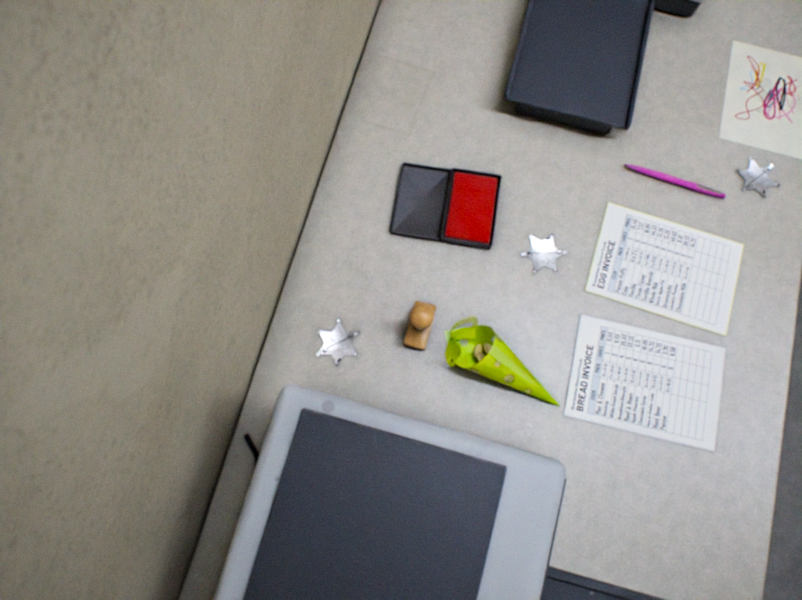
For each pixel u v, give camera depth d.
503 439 0.814
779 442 0.811
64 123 0.324
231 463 0.807
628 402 0.824
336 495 0.601
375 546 0.589
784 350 0.843
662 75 0.958
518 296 0.865
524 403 0.826
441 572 0.582
